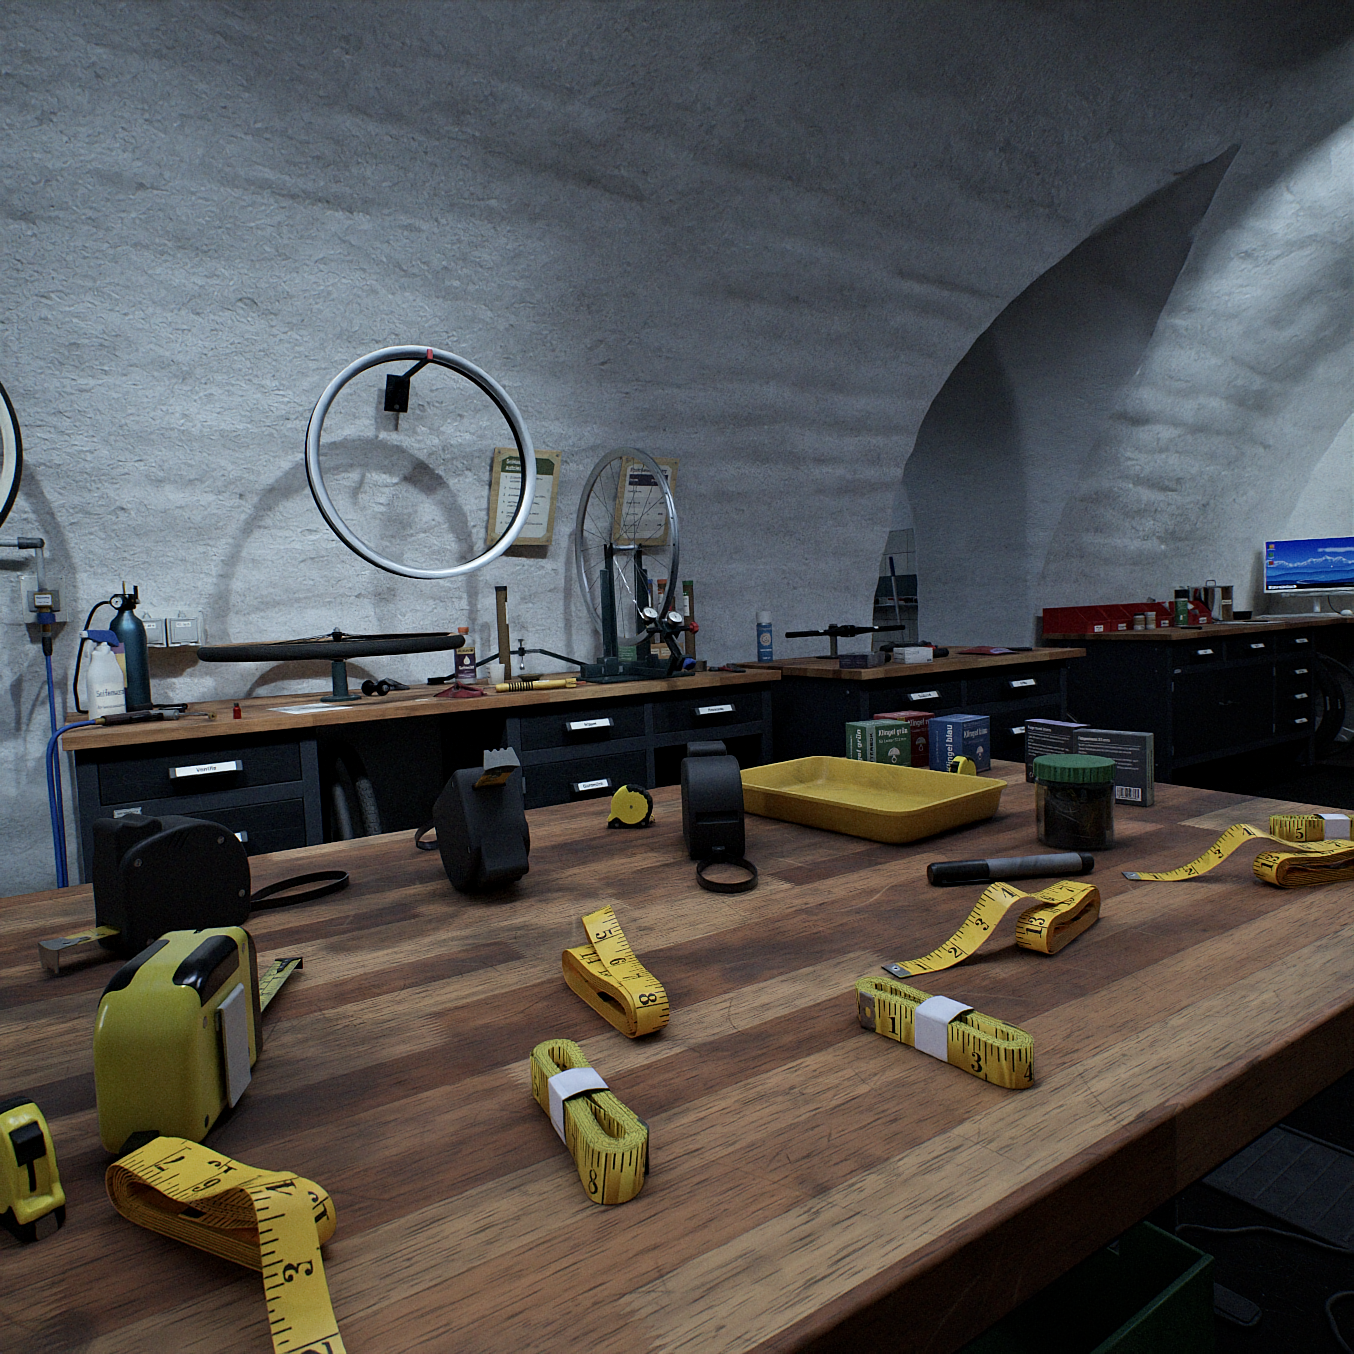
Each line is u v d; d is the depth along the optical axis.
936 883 0.712
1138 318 4.301
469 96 2.336
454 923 0.671
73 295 2.245
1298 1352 1.258
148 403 2.442
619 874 0.777
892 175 3.044
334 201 2.387
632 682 2.761
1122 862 0.754
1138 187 3.515
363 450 2.789
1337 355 5.199
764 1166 0.367
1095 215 3.551
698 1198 0.349
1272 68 3.187
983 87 2.887
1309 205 3.974
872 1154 0.372
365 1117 0.415
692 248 2.943
